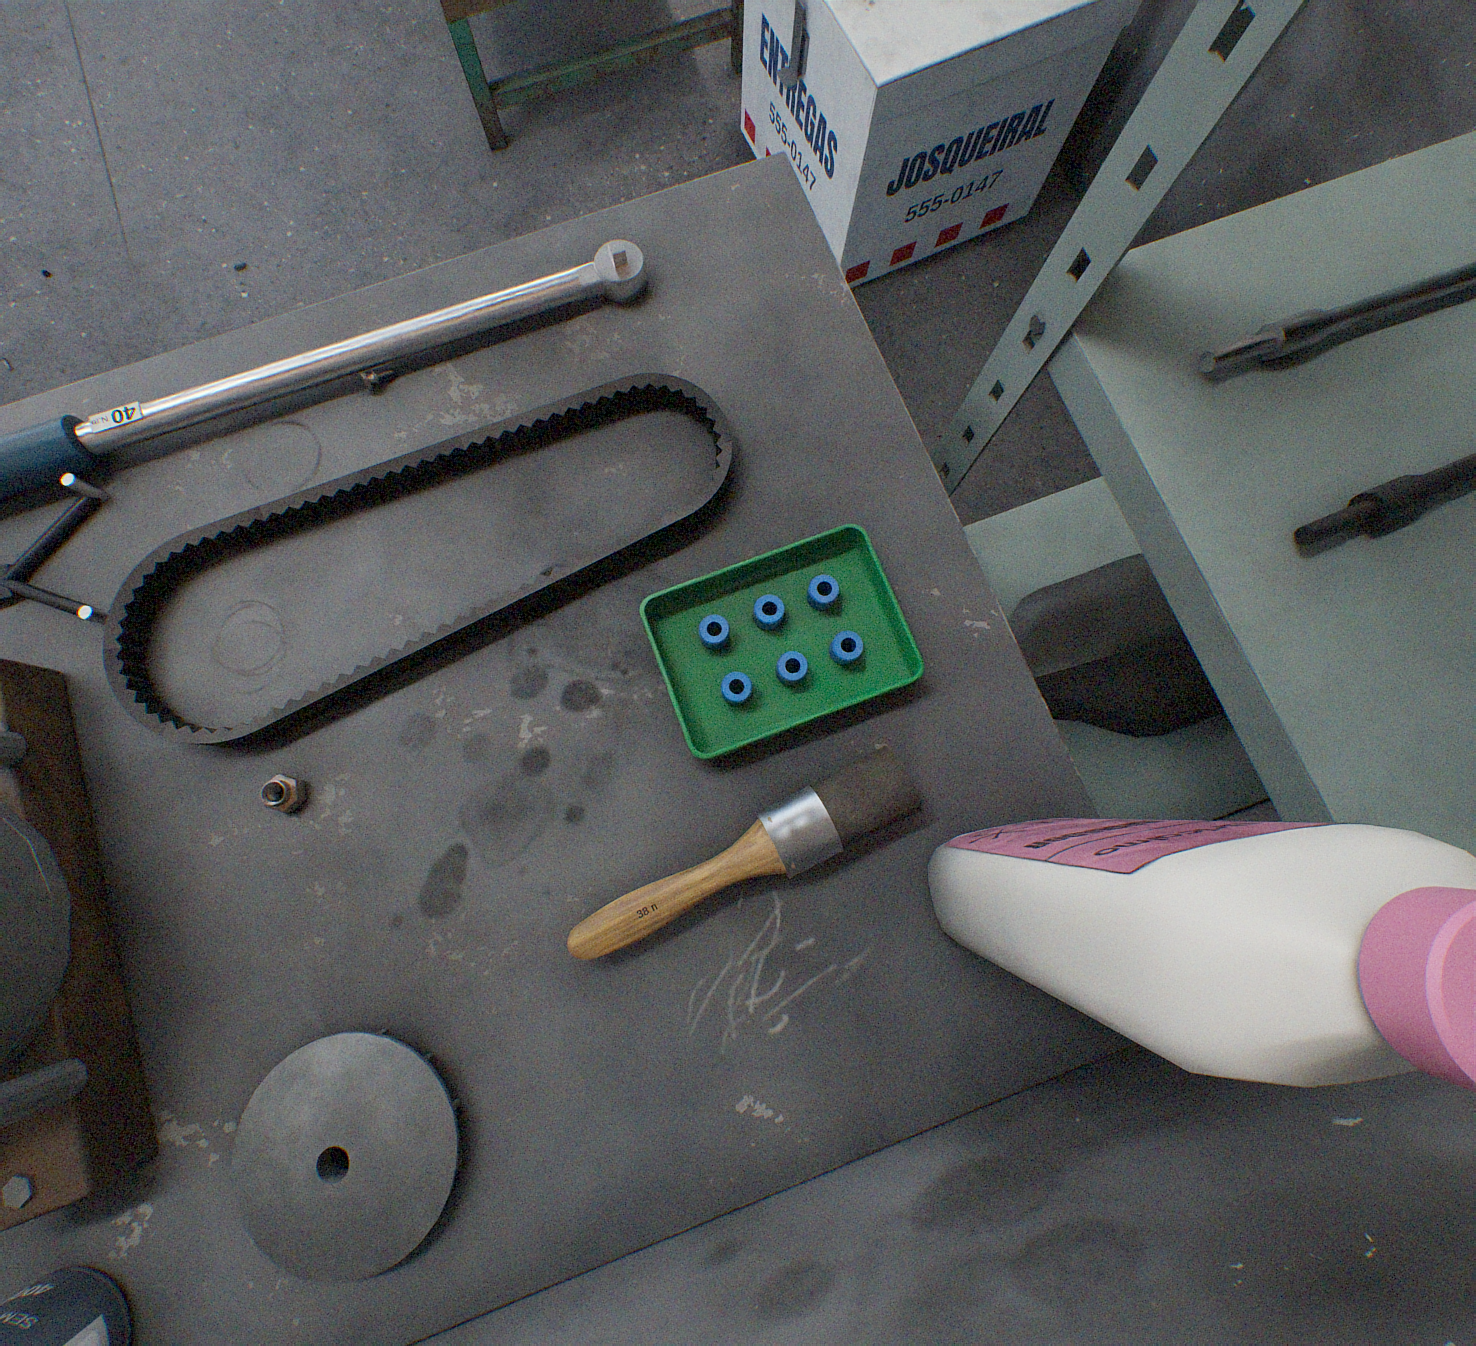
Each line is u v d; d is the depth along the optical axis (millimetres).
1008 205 1407
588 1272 337
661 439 418
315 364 406
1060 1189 272
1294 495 332
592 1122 349
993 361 418
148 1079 355
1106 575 725
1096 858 220
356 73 1555
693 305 435
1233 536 329
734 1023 356
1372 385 342
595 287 424
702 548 405
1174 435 339
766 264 440
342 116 1533
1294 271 355
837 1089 350
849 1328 244
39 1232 342
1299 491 333
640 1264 327
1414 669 316
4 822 329
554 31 1570
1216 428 339
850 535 393
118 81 1558
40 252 1477
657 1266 321
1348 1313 186
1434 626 319
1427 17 859
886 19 1032
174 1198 344
